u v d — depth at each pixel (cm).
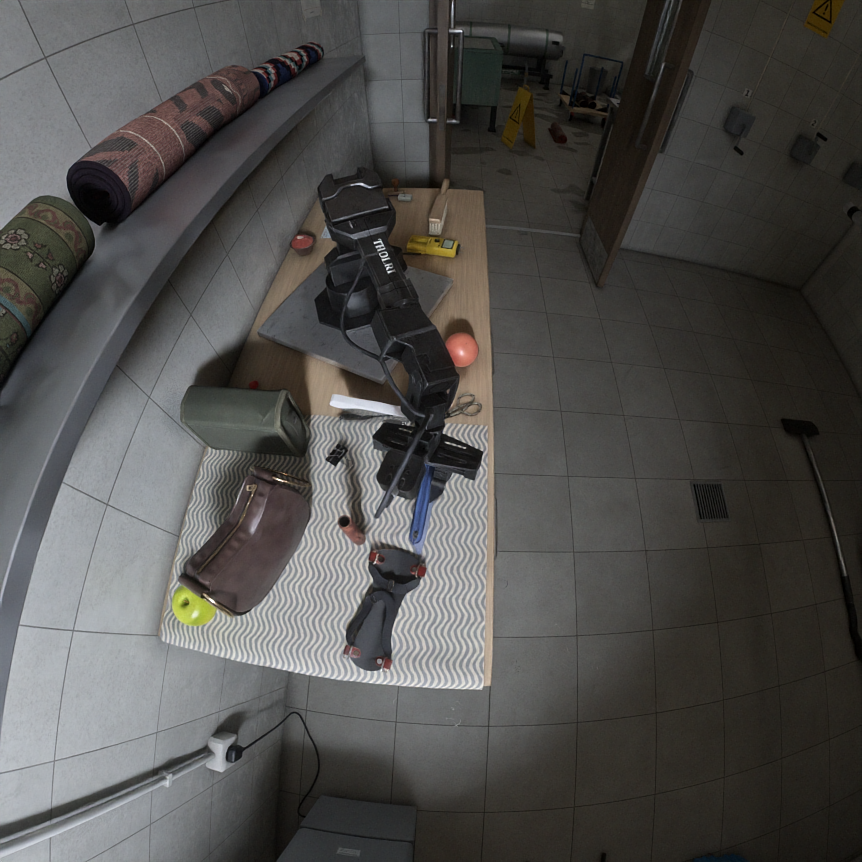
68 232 22.9
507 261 225.6
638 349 192.9
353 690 116.4
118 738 40.3
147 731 47.3
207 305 70.4
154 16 33.3
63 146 29.1
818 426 171.6
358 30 127.9
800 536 140.5
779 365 193.3
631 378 183.0
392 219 50.1
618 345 193.7
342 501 68.6
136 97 37.6
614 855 83.9
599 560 139.7
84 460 42.0
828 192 160.5
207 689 68.6
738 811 85.7
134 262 27.4
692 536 143.3
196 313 67.0
